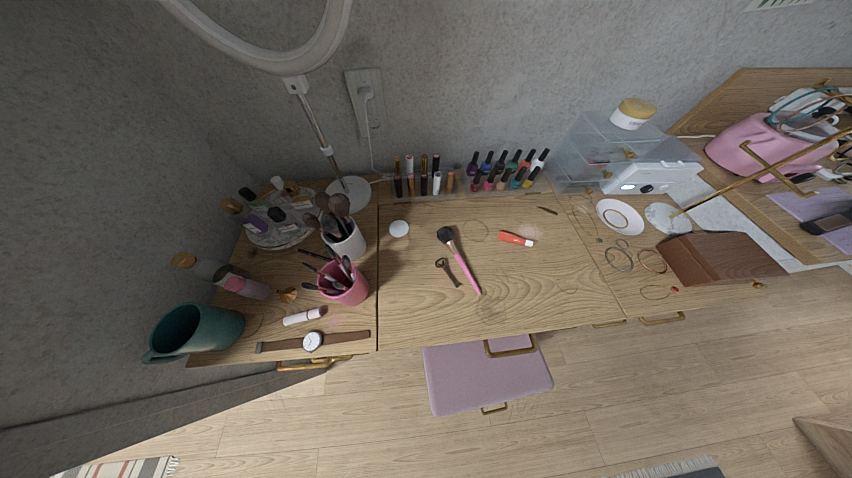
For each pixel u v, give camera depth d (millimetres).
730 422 826
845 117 535
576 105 497
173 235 377
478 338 365
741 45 402
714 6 343
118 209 302
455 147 584
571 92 467
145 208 336
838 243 354
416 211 522
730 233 411
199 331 288
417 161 618
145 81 346
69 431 230
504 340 607
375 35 344
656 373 928
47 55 242
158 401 319
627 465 764
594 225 499
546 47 383
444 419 850
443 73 410
